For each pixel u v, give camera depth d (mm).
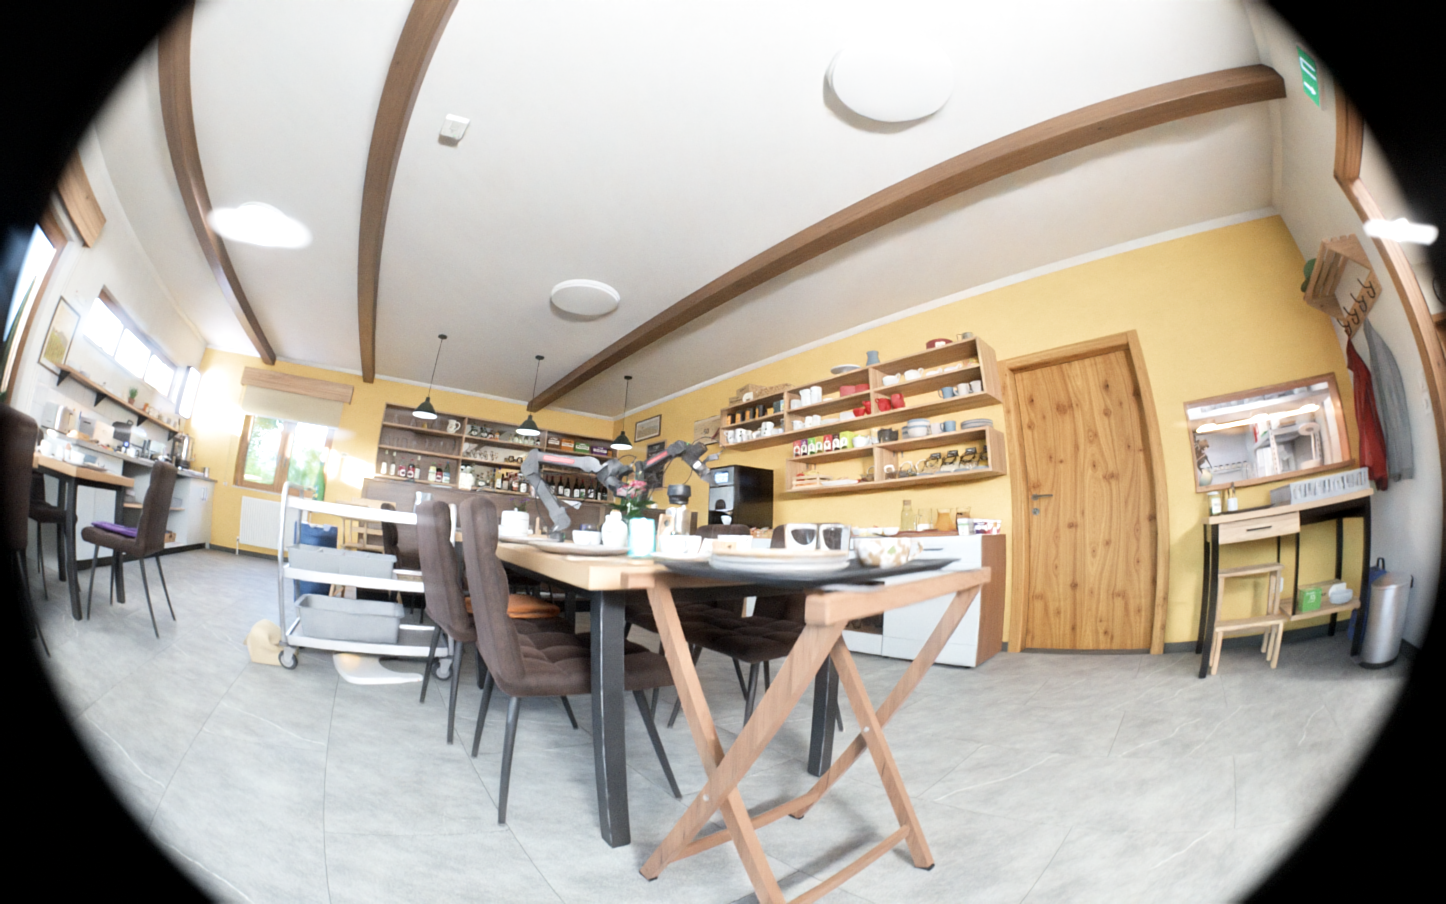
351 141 1422
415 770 853
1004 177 1810
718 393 5077
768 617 1762
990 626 2240
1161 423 1902
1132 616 1891
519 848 629
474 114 1481
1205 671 1109
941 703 1656
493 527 916
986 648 2188
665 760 993
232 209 1527
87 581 685
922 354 2952
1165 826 396
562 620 1491
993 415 2769
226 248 1866
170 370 2634
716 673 2298
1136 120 1060
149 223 1169
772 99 1533
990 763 1030
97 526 670
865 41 1138
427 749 1000
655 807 914
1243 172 1060
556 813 817
